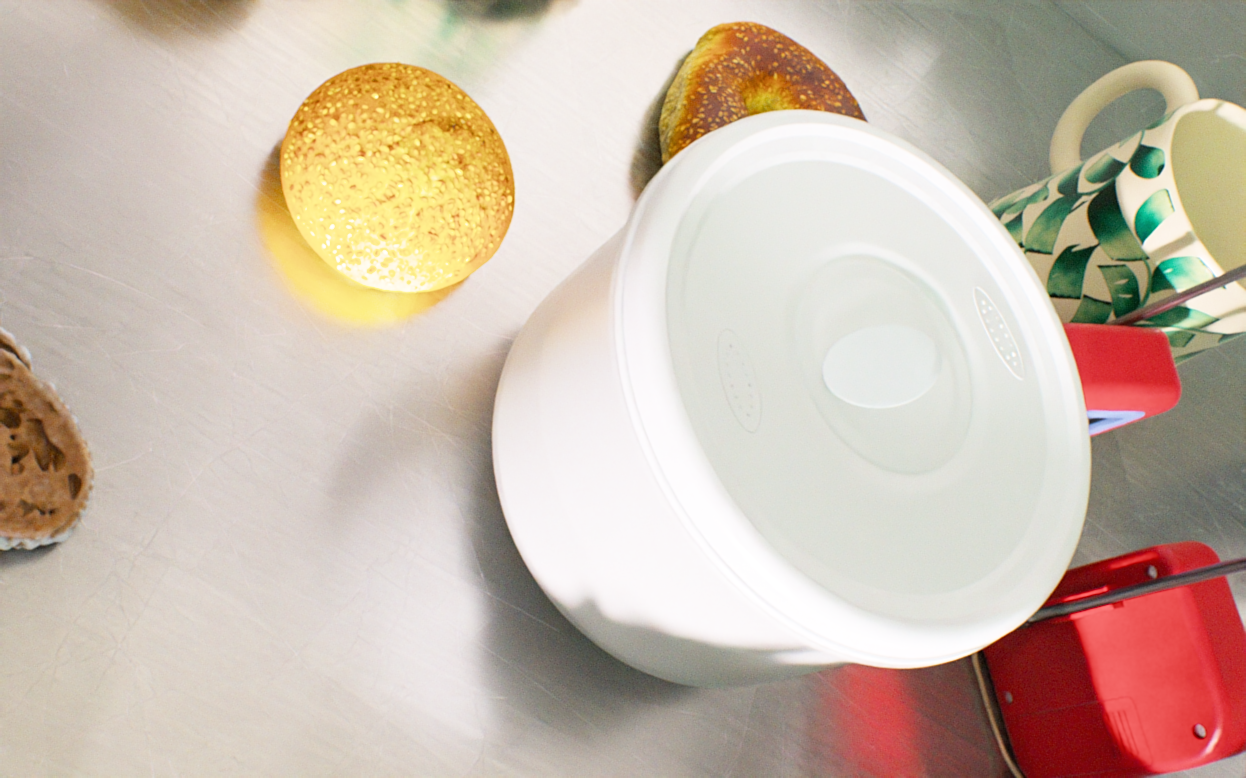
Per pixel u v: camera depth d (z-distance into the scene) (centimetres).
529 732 40.4
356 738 37.8
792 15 57.3
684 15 54.0
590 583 37.9
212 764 35.7
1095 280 51.2
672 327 33.7
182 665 36.1
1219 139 53.6
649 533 34.8
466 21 48.3
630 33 52.2
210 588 37.2
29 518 34.1
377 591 39.5
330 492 39.8
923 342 38.2
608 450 35.0
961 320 39.4
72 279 38.2
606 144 49.7
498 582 41.5
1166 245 48.9
